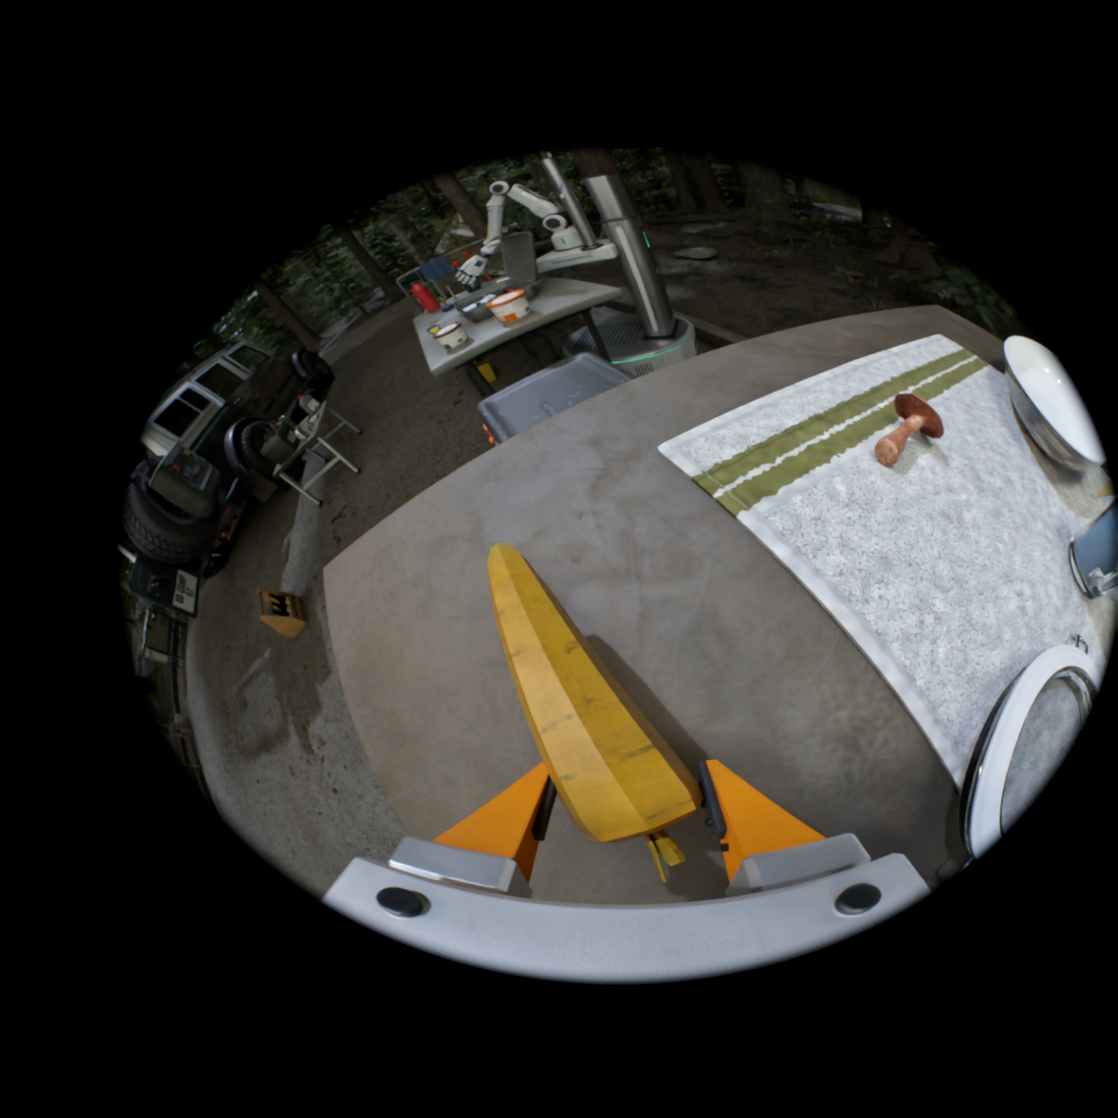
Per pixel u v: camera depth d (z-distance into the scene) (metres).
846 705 0.128
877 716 0.121
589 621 0.174
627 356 1.371
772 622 0.153
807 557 0.156
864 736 0.119
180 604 0.849
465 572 0.204
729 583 0.166
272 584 1.841
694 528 0.181
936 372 0.184
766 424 0.194
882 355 0.203
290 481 1.724
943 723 0.105
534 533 0.203
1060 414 0.125
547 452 0.229
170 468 0.712
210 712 1.619
